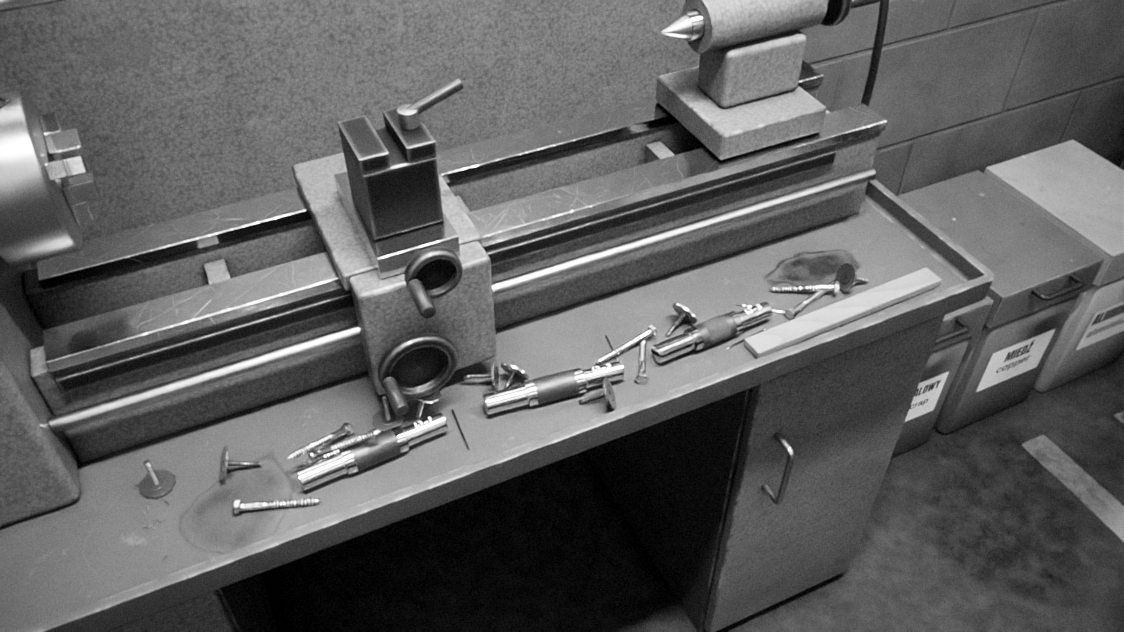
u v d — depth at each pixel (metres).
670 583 1.766
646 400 1.059
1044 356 2.011
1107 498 1.923
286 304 1.015
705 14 1.109
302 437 1.057
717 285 1.247
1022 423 2.073
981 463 1.991
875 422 1.429
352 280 0.978
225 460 0.993
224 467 0.994
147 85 1.178
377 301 0.972
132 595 0.880
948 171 2.137
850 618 1.728
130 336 0.952
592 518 1.893
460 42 1.331
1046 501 1.919
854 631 1.709
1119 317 2.053
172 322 0.967
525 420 1.074
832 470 1.469
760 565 1.577
